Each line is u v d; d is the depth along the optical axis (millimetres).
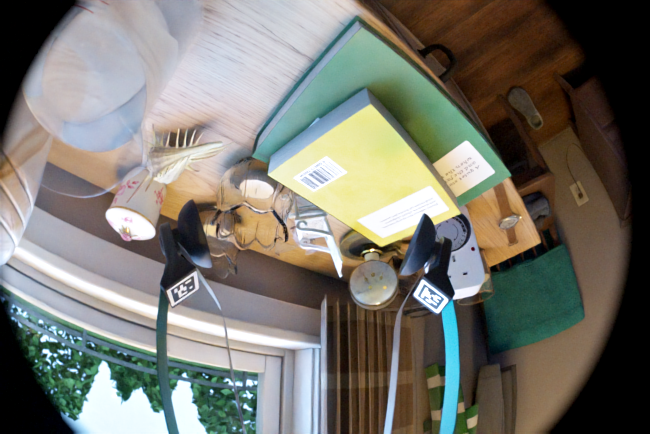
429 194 266
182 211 145
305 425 416
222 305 414
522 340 831
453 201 279
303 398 452
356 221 308
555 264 821
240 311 429
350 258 486
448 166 265
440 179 267
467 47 777
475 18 671
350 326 465
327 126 213
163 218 421
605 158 597
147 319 381
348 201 280
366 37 165
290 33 193
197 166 322
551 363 730
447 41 774
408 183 255
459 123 220
